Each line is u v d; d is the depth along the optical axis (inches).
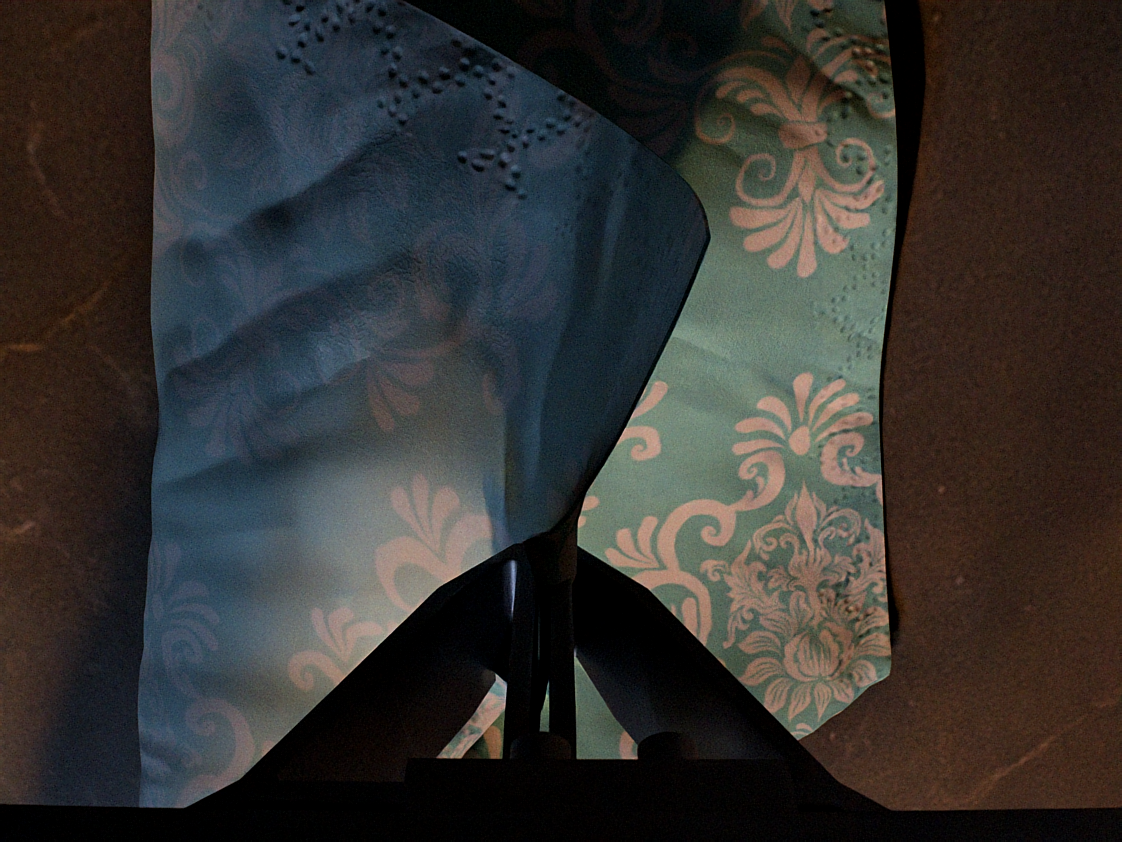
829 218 6.41
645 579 8.03
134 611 7.94
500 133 4.98
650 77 6.19
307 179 5.49
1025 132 6.88
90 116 6.47
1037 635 8.59
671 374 6.86
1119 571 8.38
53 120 6.46
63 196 6.65
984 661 8.66
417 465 5.50
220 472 6.25
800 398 7.33
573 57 6.23
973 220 7.11
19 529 7.60
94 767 8.53
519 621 3.87
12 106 6.41
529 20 6.23
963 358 7.52
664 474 7.53
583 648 4.80
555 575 4.21
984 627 8.52
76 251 6.80
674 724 4.22
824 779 3.46
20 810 1.97
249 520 6.31
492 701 5.04
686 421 7.22
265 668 6.82
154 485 6.74
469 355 5.21
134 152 6.57
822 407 7.44
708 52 6.19
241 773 7.14
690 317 6.56
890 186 6.41
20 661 8.07
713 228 6.25
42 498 7.51
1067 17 6.59
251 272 5.75
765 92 6.21
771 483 7.76
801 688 8.34
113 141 6.54
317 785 3.41
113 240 6.79
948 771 9.14
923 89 6.73
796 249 6.46
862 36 6.24
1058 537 8.21
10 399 7.19
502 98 4.95
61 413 7.25
